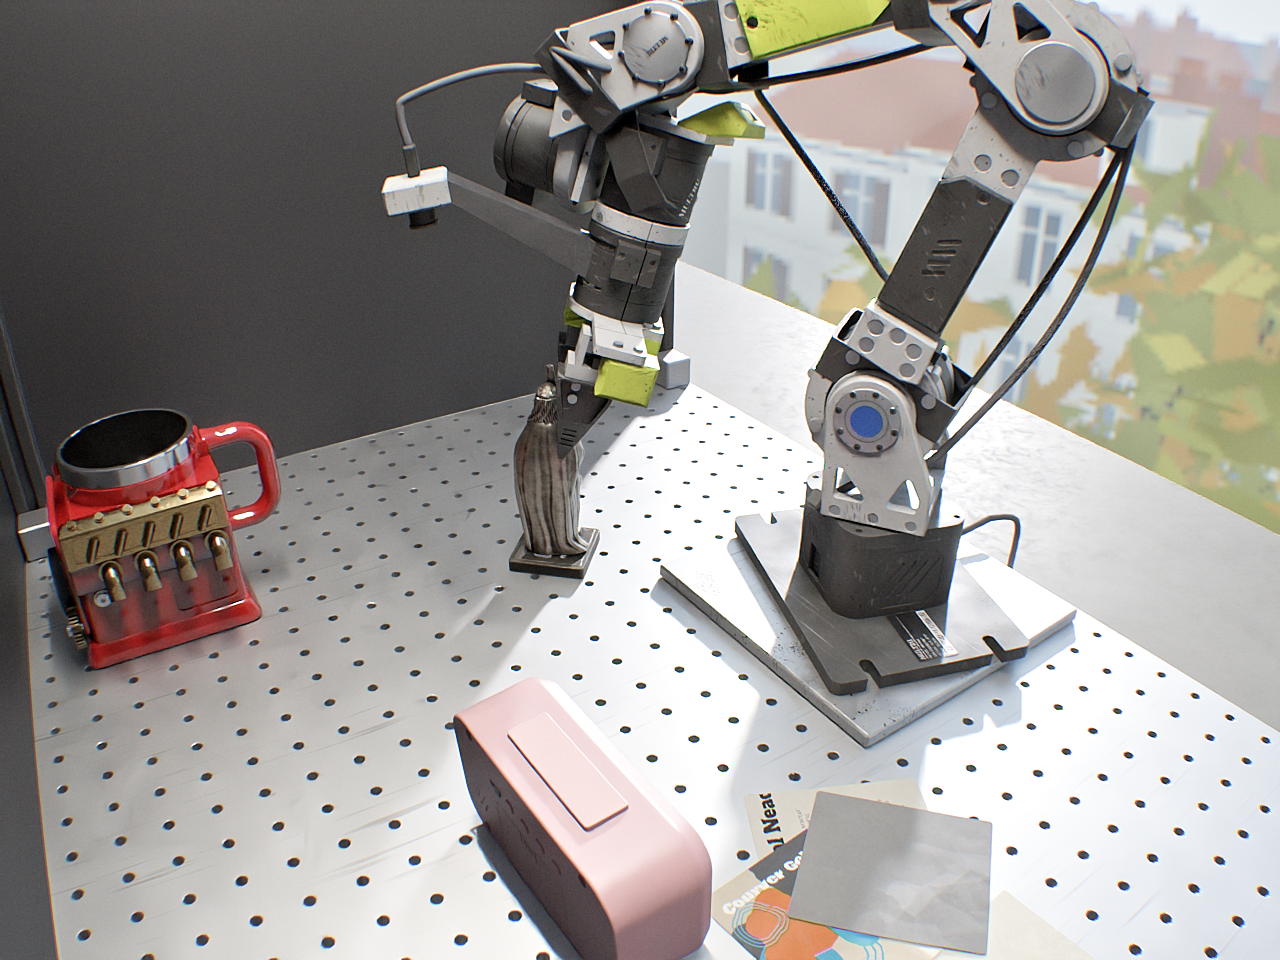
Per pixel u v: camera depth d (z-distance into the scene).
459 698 0.507
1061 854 0.397
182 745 0.463
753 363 3.098
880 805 0.432
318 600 0.586
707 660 0.536
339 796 0.439
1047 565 2.023
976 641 0.517
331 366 0.756
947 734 0.476
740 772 0.457
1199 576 1.960
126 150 0.599
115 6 0.553
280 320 0.716
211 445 0.547
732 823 0.427
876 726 0.471
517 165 0.535
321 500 0.700
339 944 0.361
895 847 0.408
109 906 0.366
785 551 0.604
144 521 0.493
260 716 0.488
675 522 0.672
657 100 0.505
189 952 0.350
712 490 0.713
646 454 0.766
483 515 0.681
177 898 0.375
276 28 0.622
